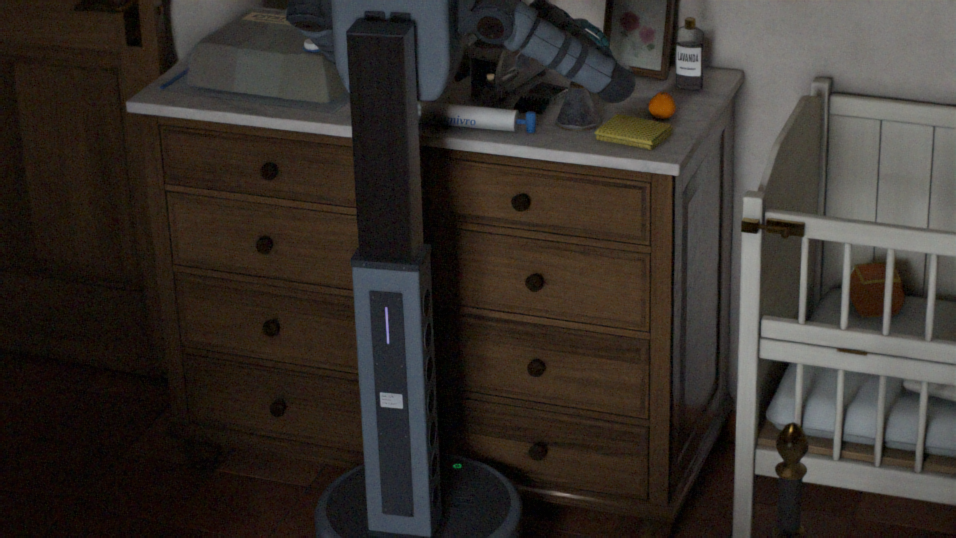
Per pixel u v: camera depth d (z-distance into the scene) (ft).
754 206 13.332
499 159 14.405
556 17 13.787
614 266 14.447
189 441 16.537
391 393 13.826
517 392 15.165
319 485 16.386
